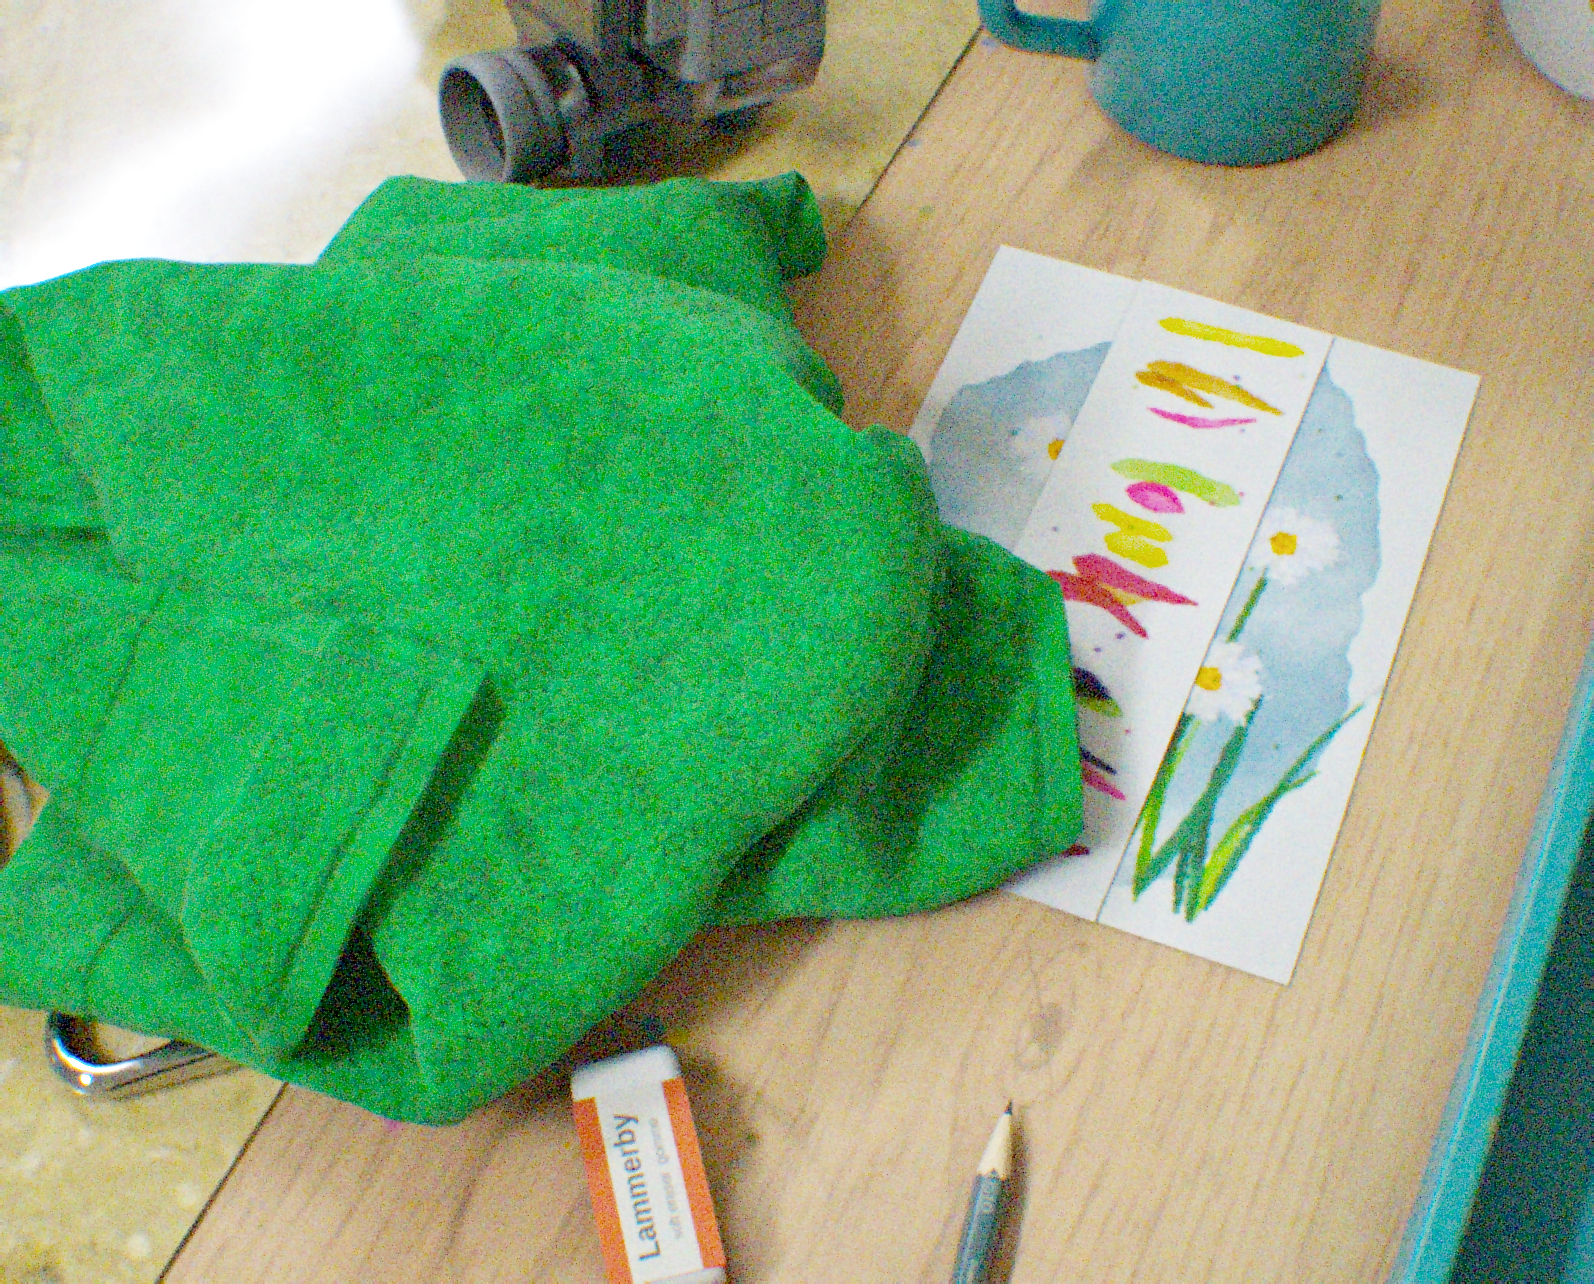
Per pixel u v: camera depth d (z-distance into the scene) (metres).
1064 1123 0.464
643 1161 0.451
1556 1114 0.443
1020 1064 0.472
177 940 0.472
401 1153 0.466
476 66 0.579
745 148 0.624
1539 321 0.580
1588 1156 0.438
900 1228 0.453
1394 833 0.498
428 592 0.494
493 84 0.576
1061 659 0.505
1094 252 0.599
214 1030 0.456
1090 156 0.619
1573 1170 0.437
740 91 0.574
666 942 0.458
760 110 0.589
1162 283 0.592
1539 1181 0.436
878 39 0.647
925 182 0.616
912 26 0.650
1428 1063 0.468
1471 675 0.520
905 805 0.496
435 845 0.457
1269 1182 0.455
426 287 0.516
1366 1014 0.474
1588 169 0.610
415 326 0.515
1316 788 0.505
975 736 0.504
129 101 0.647
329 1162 0.465
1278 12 0.566
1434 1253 0.399
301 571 0.504
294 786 0.456
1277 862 0.495
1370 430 0.561
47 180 0.630
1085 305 0.588
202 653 0.483
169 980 0.464
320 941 0.441
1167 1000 0.478
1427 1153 0.457
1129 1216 0.452
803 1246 0.452
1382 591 0.534
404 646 0.478
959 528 0.541
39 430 0.566
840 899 0.478
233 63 0.654
